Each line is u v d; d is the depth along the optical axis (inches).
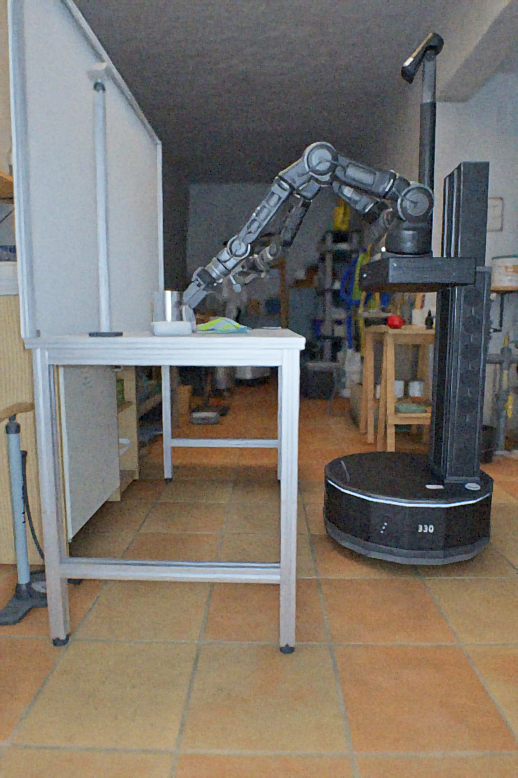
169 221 242.85
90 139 57.42
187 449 121.43
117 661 45.05
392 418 105.41
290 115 193.75
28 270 41.99
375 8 125.29
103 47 141.43
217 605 54.35
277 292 299.66
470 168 61.07
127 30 135.42
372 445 125.78
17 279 65.38
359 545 63.15
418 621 51.30
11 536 62.69
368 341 127.83
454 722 37.91
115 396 82.56
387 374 106.51
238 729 37.42
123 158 70.07
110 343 42.60
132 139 74.31
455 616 52.10
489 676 42.96
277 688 41.79
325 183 71.84
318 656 45.90
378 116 191.19
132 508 82.80
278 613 52.87
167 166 230.68
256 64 153.93
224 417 162.28
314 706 39.75
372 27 133.88
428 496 60.33
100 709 39.25
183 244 284.71
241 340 42.12
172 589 57.58
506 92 127.26
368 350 127.74
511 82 126.90
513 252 132.45
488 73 111.98
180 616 52.23
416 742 36.09
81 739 36.26
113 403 81.50
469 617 51.88
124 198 70.85
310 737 36.66
